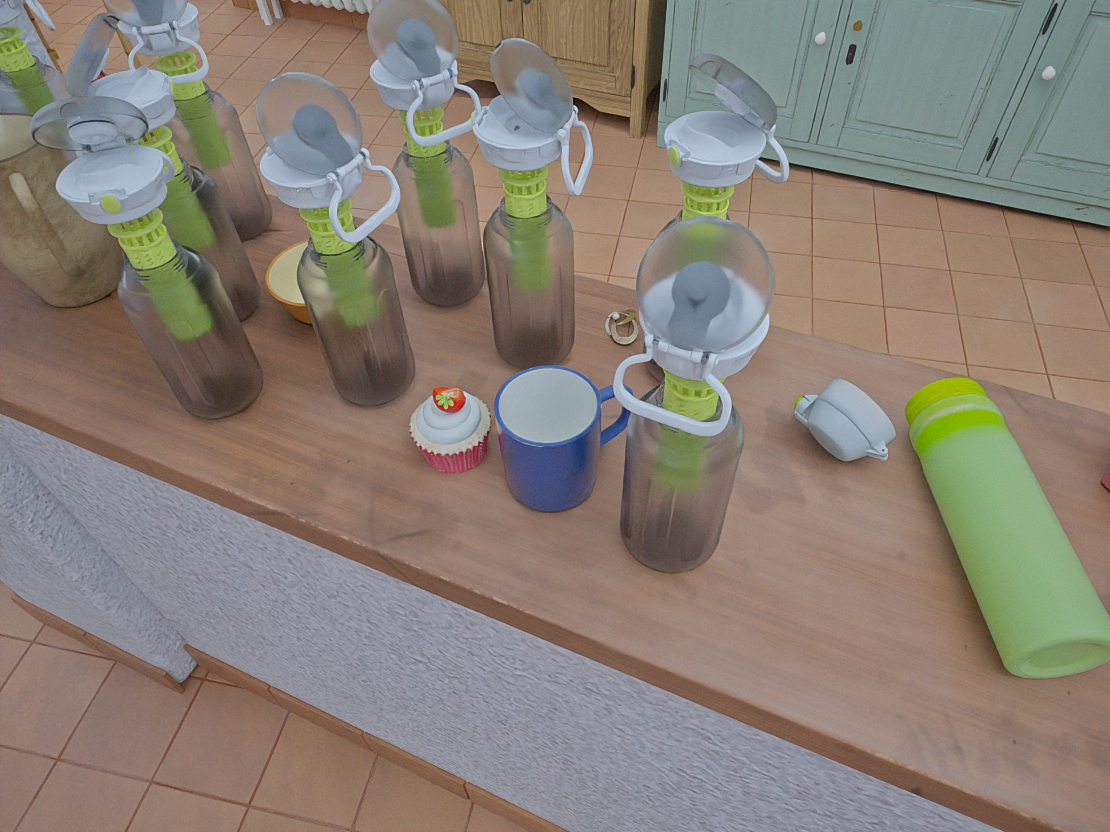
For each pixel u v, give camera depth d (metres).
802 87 2.451
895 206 2.538
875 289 2.276
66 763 1.471
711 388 0.454
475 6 2.758
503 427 0.571
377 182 2.727
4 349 0.782
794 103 2.500
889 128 2.439
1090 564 0.588
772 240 2.442
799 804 0.764
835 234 2.451
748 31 2.403
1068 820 0.476
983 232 2.434
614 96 2.779
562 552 0.609
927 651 0.548
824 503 0.631
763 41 2.405
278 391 0.732
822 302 2.246
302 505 0.647
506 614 0.599
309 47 3.446
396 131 2.950
